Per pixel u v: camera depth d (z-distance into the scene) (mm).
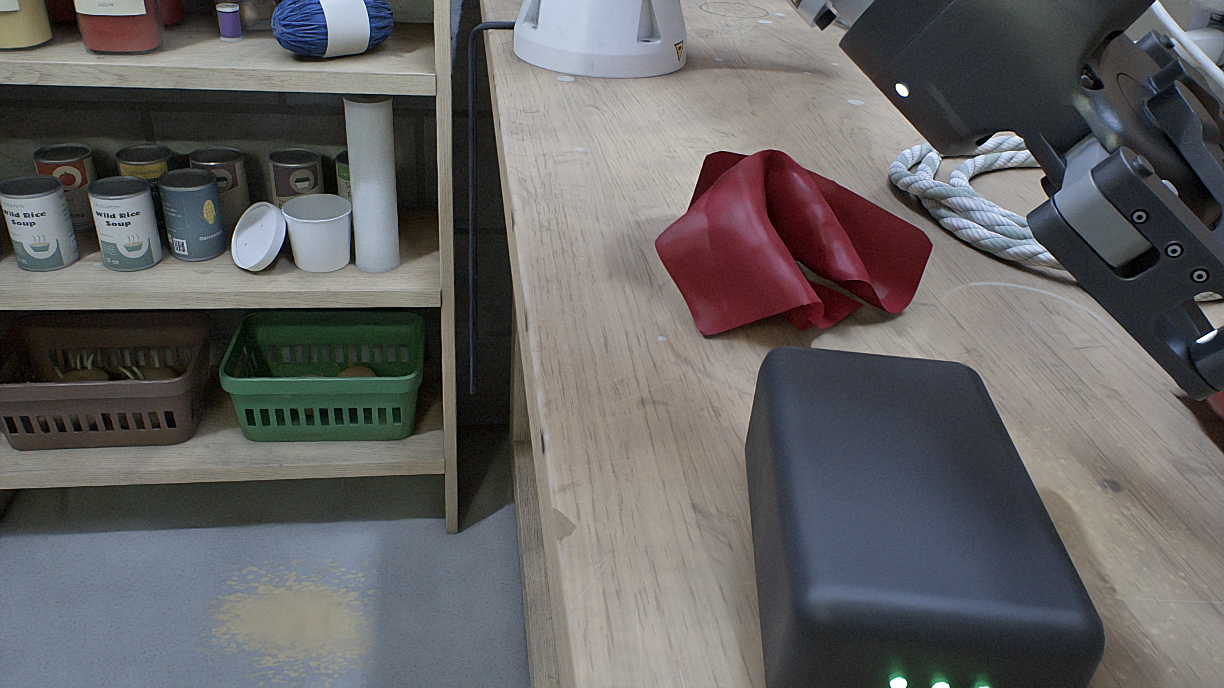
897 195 574
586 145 611
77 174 1352
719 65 807
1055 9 220
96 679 1257
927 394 290
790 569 230
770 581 251
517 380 1560
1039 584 223
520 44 775
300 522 1539
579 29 736
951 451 266
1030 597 219
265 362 1596
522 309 441
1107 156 219
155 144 1441
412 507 1589
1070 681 217
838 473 253
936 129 253
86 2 1103
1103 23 218
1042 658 214
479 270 1630
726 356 399
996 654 214
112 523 1507
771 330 420
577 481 322
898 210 553
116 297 1239
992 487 253
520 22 775
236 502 1569
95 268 1300
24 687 1239
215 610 1371
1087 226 206
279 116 1445
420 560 1485
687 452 340
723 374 386
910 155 608
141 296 1243
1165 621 285
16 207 1231
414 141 1496
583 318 418
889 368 302
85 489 1570
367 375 1540
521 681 1303
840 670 220
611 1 730
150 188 1370
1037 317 449
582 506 311
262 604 1385
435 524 1558
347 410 1453
